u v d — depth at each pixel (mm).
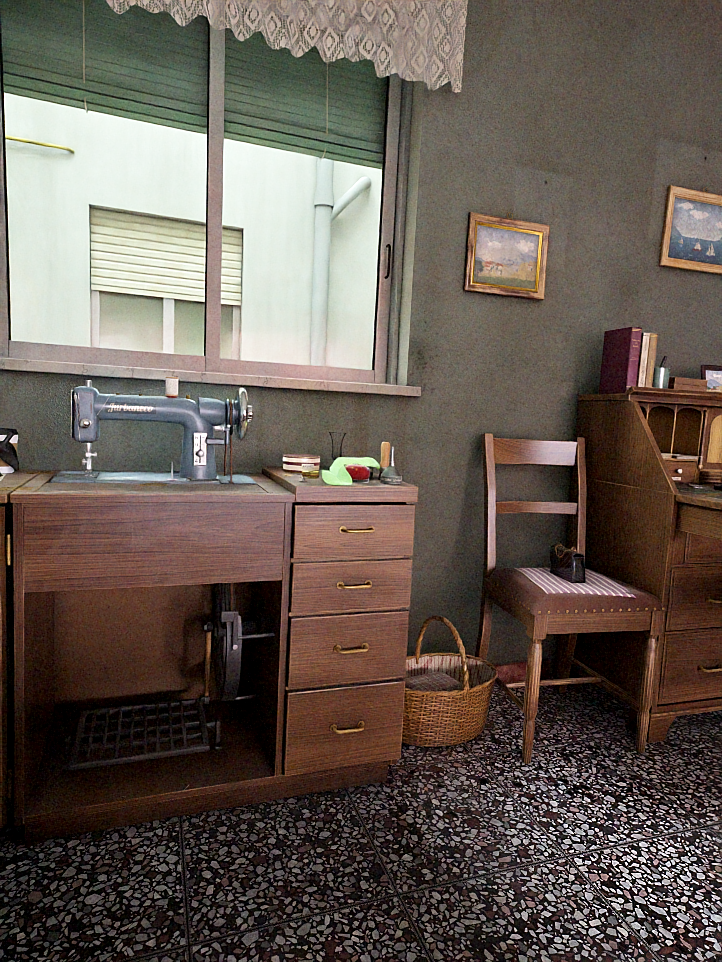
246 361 1939
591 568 2120
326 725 1482
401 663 1529
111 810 1383
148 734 1535
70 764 1366
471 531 2129
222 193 1819
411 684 1845
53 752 1534
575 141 2073
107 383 1691
